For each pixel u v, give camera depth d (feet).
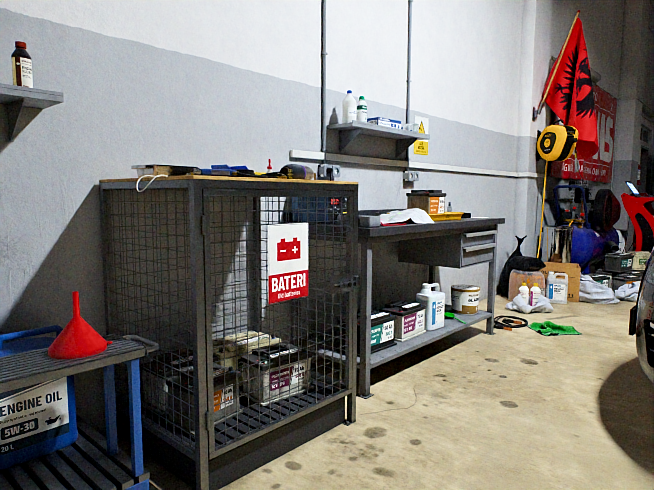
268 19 8.137
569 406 7.571
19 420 4.846
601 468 5.844
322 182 6.135
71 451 5.133
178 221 7.157
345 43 9.626
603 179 25.316
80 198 6.107
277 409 6.385
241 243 8.057
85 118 6.082
